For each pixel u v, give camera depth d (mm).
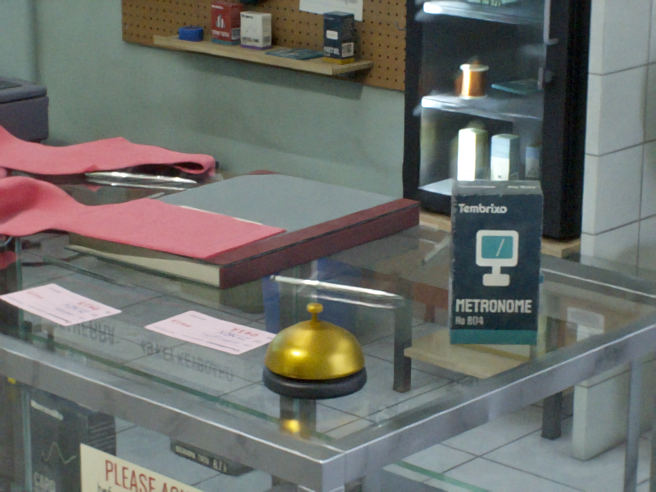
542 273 1735
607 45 3497
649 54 3608
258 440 1421
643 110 3629
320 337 1480
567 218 3724
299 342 1478
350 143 4607
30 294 1726
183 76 4963
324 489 1386
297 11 4609
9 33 5272
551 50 3639
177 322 1650
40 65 5356
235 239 1808
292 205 1943
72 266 1797
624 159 3613
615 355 1646
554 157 3685
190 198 1969
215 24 4694
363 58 4494
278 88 4736
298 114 4706
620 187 3621
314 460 1384
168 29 4934
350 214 1908
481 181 1605
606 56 3502
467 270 1582
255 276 1774
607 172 3578
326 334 1484
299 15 4607
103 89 5191
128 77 5111
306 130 4699
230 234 1824
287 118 4735
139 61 5068
